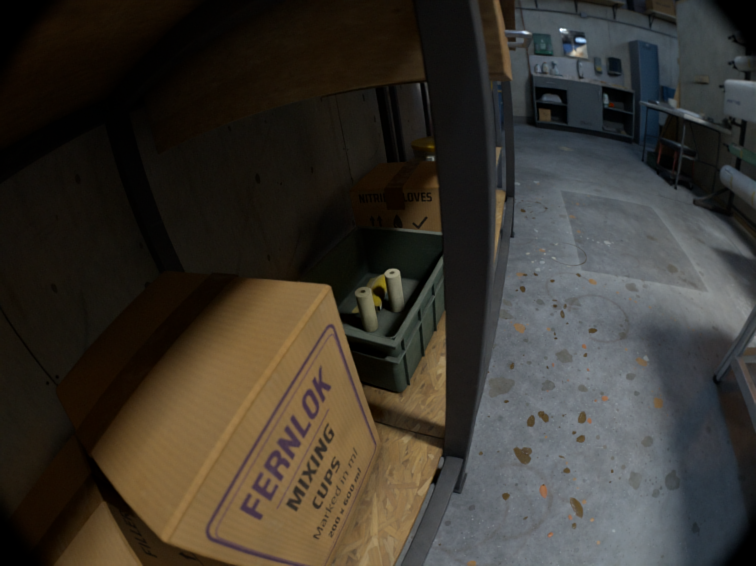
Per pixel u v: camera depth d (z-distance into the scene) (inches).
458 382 13.43
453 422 15.66
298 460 9.91
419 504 15.41
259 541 7.41
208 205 25.90
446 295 10.83
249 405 7.66
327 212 44.54
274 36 9.39
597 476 19.69
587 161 93.99
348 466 14.11
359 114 48.05
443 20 5.50
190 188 23.56
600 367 29.20
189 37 7.81
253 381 8.18
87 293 15.51
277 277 36.76
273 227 34.89
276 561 8.09
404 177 33.30
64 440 12.28
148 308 12.37
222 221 27.87
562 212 60.73
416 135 74.24
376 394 22.67
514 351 34.15
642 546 12.17
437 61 6.33
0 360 8.00
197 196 24.49
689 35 44.36
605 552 13.52
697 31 38.36
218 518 5.98
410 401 21.73
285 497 9.05
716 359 22.85
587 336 33.26
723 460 13.38
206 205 25.68
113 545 4.90
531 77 149.67
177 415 7.29
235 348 9.39
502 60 7.60
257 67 10.58
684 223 51.21
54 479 6.30
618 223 54.32
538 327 36.31
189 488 5.43
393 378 21.27
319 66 9.87
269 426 8.43
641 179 77.45
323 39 9.04
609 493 17.84
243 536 6.76
